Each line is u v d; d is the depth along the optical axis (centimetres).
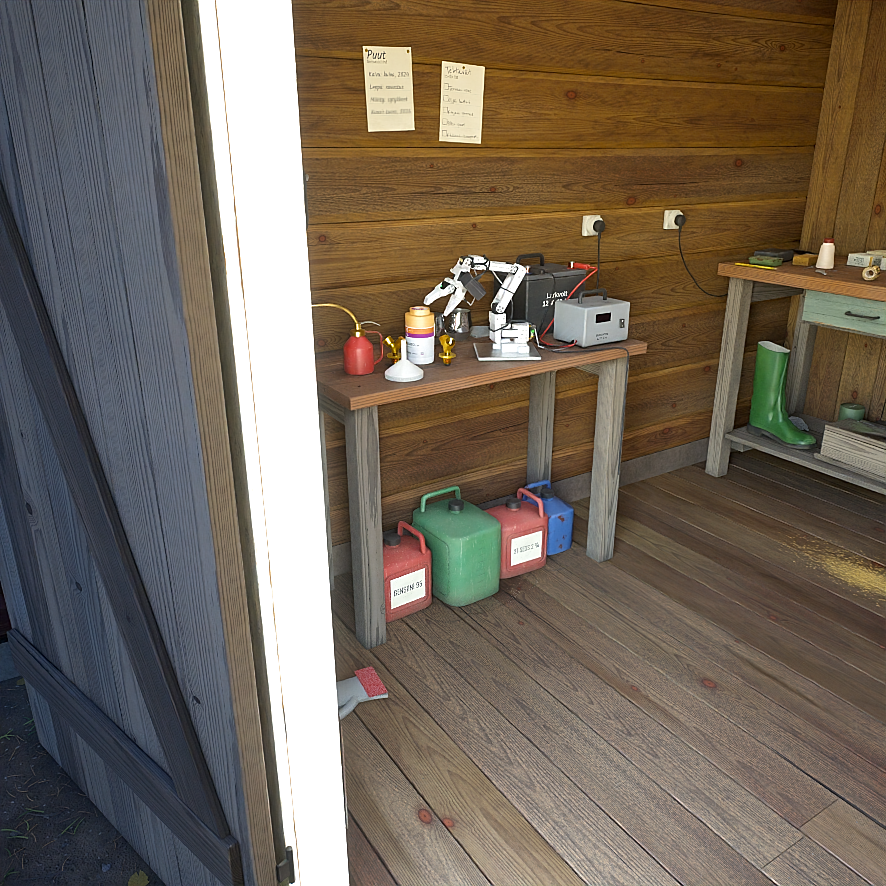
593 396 301.3
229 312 96.2
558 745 186.3
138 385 100.2
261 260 92.8
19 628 170.0
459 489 254.6
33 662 162.2
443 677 210.1
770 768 179.4
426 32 219.8
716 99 289.6
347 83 211.9
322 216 219.4
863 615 237.6
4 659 207.7
